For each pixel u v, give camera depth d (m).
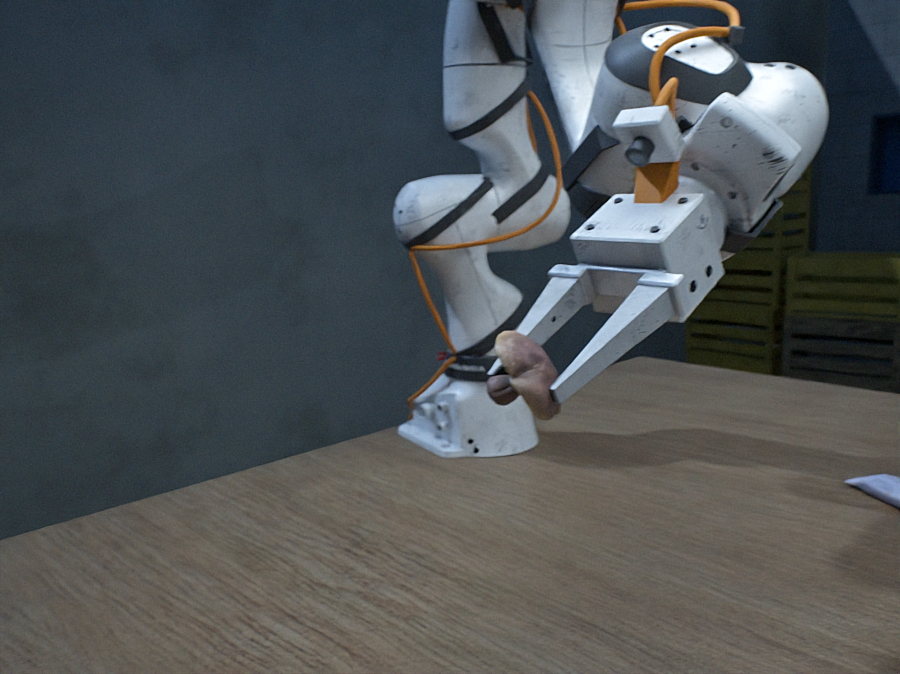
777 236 3.855
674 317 0.485
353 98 3.093
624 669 0.559
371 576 0.714
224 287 2.818
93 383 2.549
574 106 0.713
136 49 2.518
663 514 0.828
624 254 0.480
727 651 0.576
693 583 0.679
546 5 0.713
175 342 2.719
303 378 3.087
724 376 1.440
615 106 0.581
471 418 1.034
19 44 2.295
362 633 0.619
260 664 0.582
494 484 0.934
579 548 0.755
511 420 1.042
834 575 0.684
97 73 2.448
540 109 1.023
